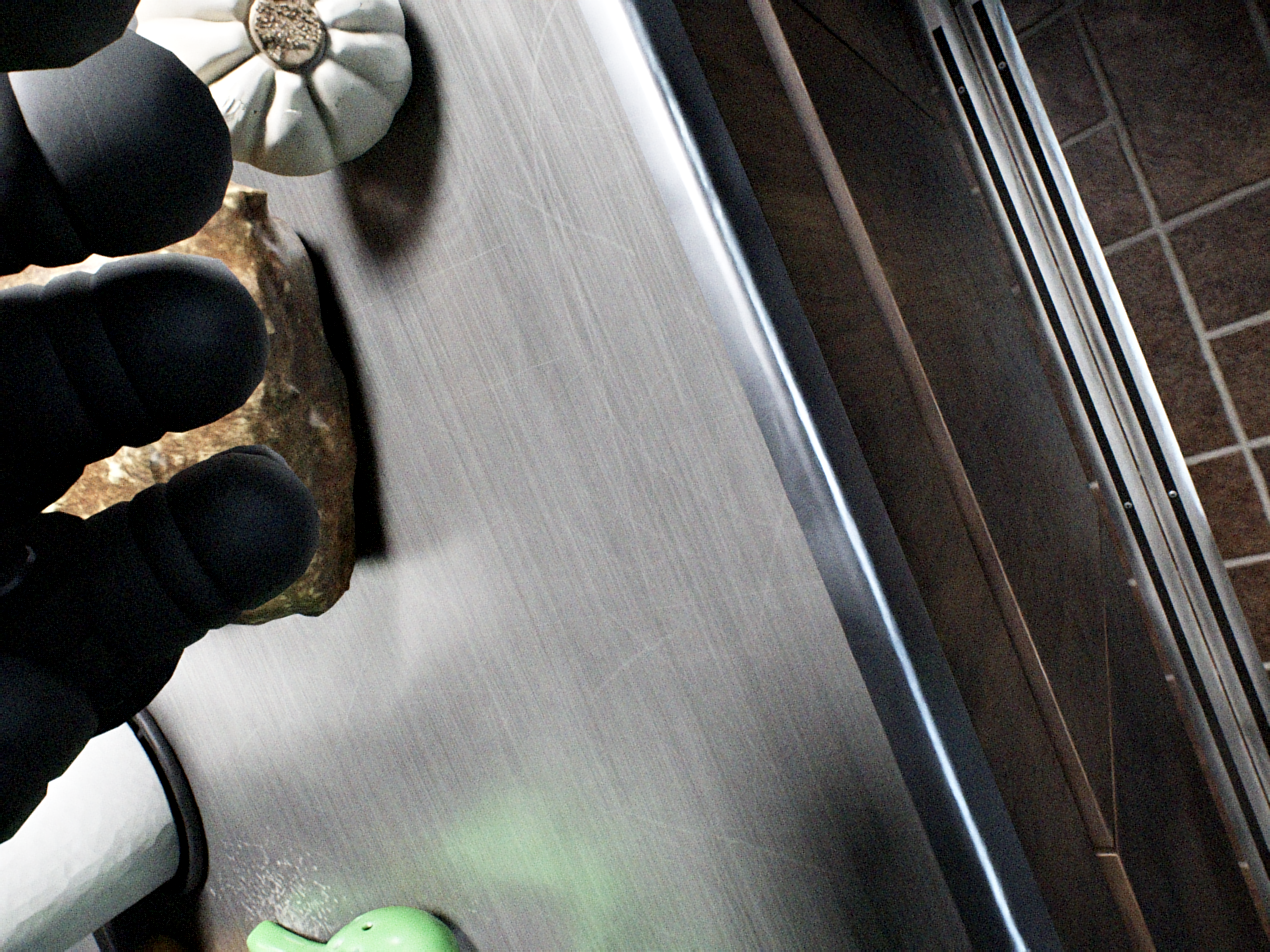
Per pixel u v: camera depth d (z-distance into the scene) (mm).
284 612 227
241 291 59
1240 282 792
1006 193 885
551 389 193
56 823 359
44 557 58
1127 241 836
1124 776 439
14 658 54
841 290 283
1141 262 834
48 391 51
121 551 59
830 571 164
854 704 170
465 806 264
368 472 243
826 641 169
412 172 199
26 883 345
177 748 393
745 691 185
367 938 260
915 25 890
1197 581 878
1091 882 306
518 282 190
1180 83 776
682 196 160
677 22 173
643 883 224
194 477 63
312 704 303
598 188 170
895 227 408
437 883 287
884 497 247
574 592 208
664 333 171
